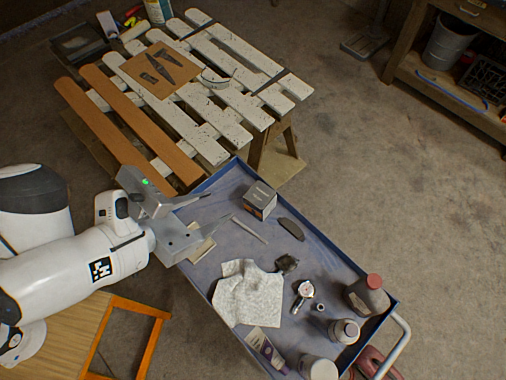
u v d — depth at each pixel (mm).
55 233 404
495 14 1645
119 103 1393
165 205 386
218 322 1668
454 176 2099
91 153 2186
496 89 2035
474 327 1653
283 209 1062
